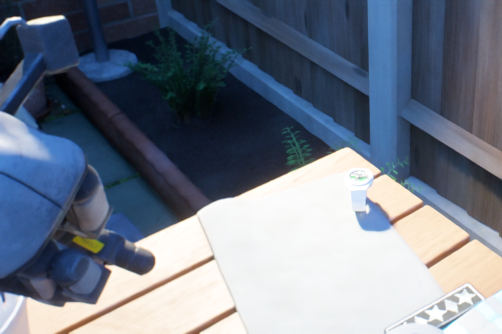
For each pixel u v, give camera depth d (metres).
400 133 1.678
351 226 0.739
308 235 0.724
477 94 1.466
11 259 0.287
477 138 1.508
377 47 1.591
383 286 0.666
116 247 0.407
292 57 2.024
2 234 0.282
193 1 2.447
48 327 0.613
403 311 0.640
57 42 0.340
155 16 2.572
